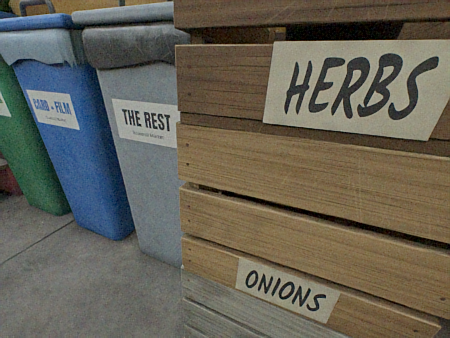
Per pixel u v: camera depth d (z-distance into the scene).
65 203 0.811
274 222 0.230
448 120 0.142
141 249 0.659
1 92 0.596
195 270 0.321
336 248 0.213
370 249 0.200
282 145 0.193
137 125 0.439
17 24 0.443
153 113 0.409
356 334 0.252
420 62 0.135
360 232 0.200
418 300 0.202
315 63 0.156
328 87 0.159
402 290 0.204
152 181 0.497
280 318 0.292
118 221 0.676
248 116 0.190
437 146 0.152
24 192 0.839
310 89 0.164
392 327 0.225
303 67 0.159
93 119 0.510
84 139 0.534
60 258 0.637
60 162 0.629
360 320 0.238
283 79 0.168
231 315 0.337
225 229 0.262
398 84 0.143
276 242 0.240
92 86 0.483
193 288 0.350
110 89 0.428
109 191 0.614
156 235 0.588
